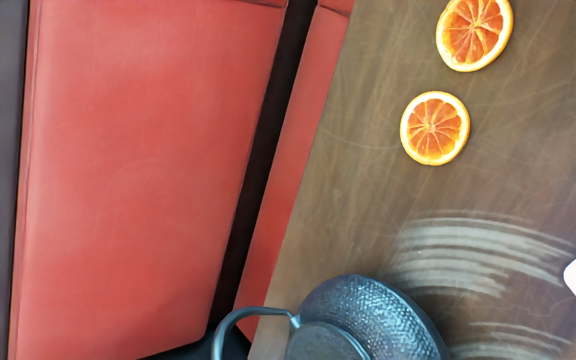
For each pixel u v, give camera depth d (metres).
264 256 1.056
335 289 0.413
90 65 0.677
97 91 0.698
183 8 0.720
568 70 0.332
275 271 0.576
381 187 0.454
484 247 0.383
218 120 0.848
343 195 0.490
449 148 0.397
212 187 0.908
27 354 0.838
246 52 0.819
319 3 0.909
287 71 0.968
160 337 1.006
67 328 0.855
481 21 0.371
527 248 0.359
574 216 0.334
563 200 0.339
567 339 0.342
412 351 0.361
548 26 0.340
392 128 0.441
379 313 0.378
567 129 0.335
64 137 0.703
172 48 0.737
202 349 1.131
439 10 0.400
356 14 0.465
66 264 0.797
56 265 0.788
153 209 0.849
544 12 0.341
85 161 0.735
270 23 0.828
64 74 0.665
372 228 0.465
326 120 0.501
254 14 0.797
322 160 0.509
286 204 0.993
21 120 0.712
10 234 0.757
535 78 0.348
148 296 0.934
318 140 0.511
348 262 0.490
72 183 0.739
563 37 0.333
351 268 0.487
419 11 0.414
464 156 0.391
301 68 0.944
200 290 1.016
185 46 0.748
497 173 0.372
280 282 0.570
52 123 0.687
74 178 0.737
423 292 0.427
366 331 0.376
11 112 0.678
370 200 0.465
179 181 0.856
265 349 0.599
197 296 1.018
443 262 0.411
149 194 0.830
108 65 0.691
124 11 0.671
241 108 0.868
